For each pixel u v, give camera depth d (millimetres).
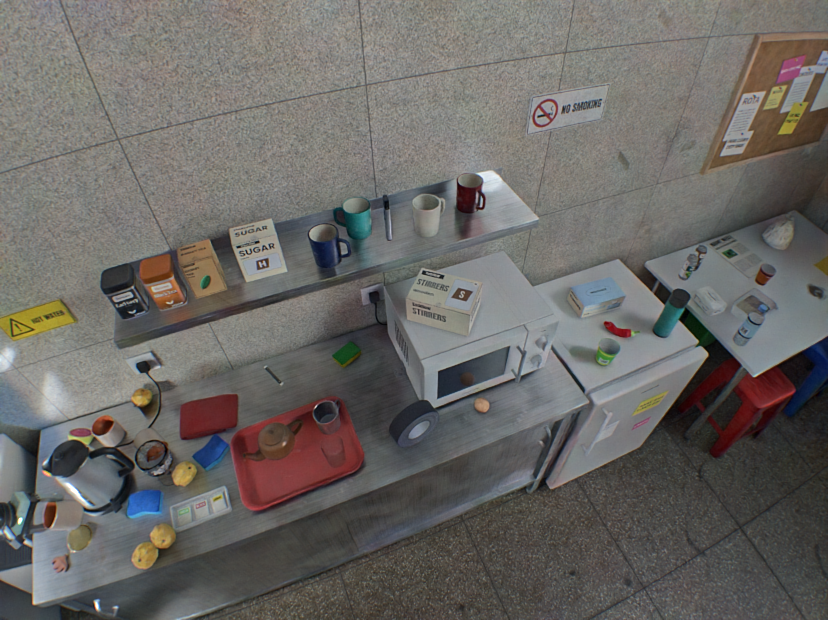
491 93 1320
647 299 1944
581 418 1743
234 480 1401
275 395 1602
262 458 1401
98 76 914
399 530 1941
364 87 1170
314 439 1488
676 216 2133
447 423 1524
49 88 886
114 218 1143
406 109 1256
